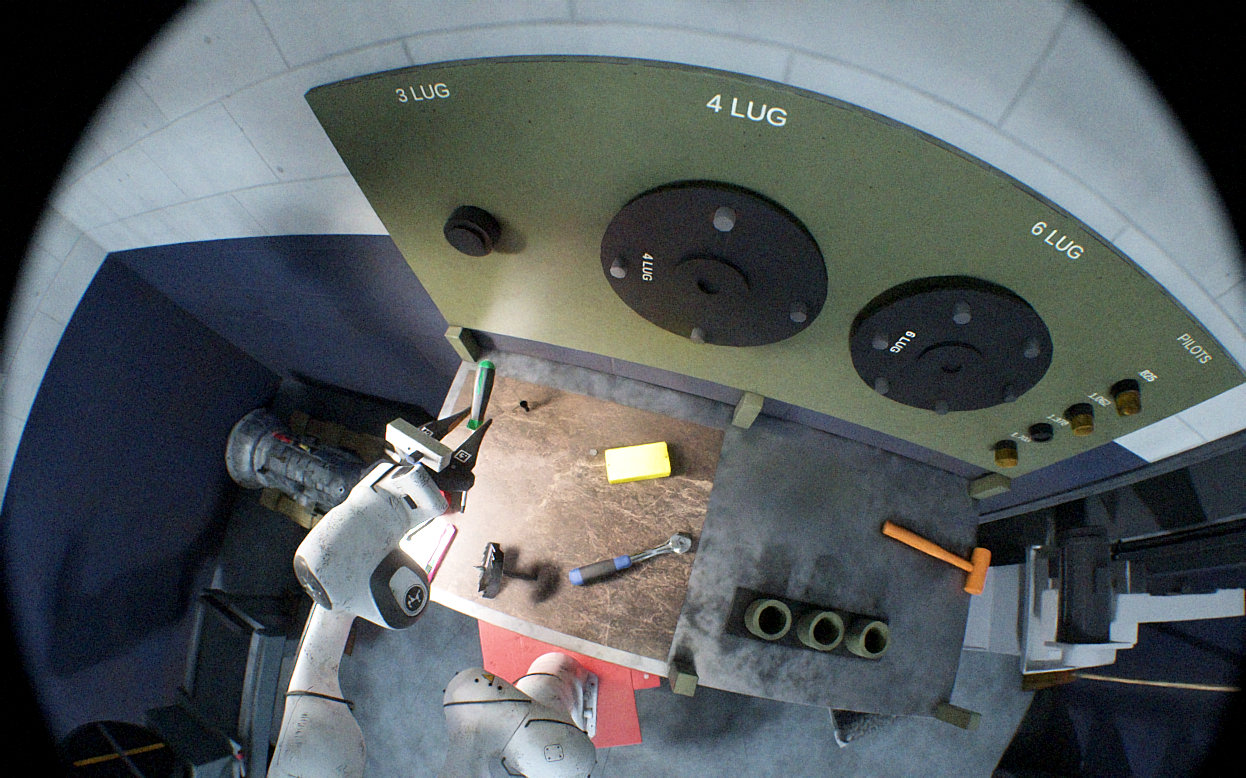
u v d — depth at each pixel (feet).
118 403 3.319
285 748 1.016
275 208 1.881
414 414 6.367
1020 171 0.821
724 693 5.243
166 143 1.200
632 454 2.967
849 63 0.780
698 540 2.895
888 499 2.959
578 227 1.715
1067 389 1.498
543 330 2.710
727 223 1.288
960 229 1.087
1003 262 1.111
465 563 2.858
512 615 2.764
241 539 5.793
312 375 5.794
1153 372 1.070
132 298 3.133
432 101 1.125
